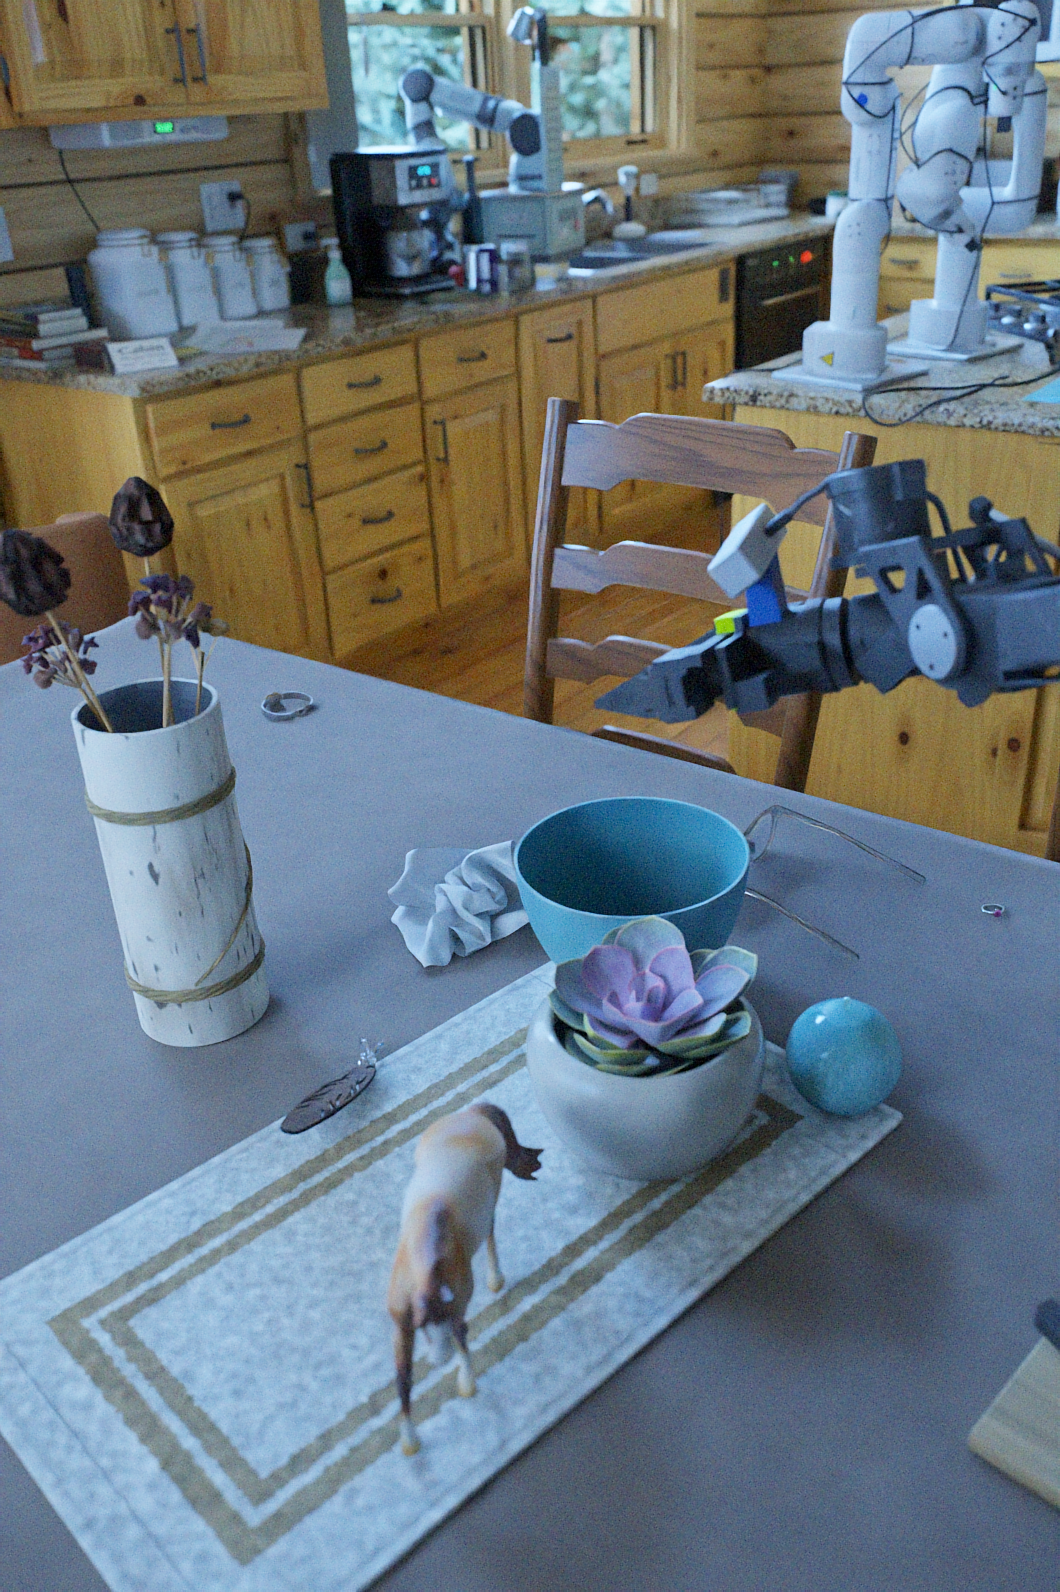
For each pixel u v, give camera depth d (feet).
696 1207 2.888
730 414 15.745
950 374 8.102
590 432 5.795
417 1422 2.453
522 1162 2.825
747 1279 2.726
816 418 7.955
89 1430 2.468
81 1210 2.979
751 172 18.589
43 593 2.740
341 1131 3.150
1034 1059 3.287
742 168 18.425
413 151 11.620
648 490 14.786
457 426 11.996
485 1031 3.459
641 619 13.149
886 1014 3.468
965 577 2.826
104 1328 2.673
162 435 9.477
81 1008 3.647
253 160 11.978
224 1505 2.325
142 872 3.230
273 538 10.551
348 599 11.382
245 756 5.000
